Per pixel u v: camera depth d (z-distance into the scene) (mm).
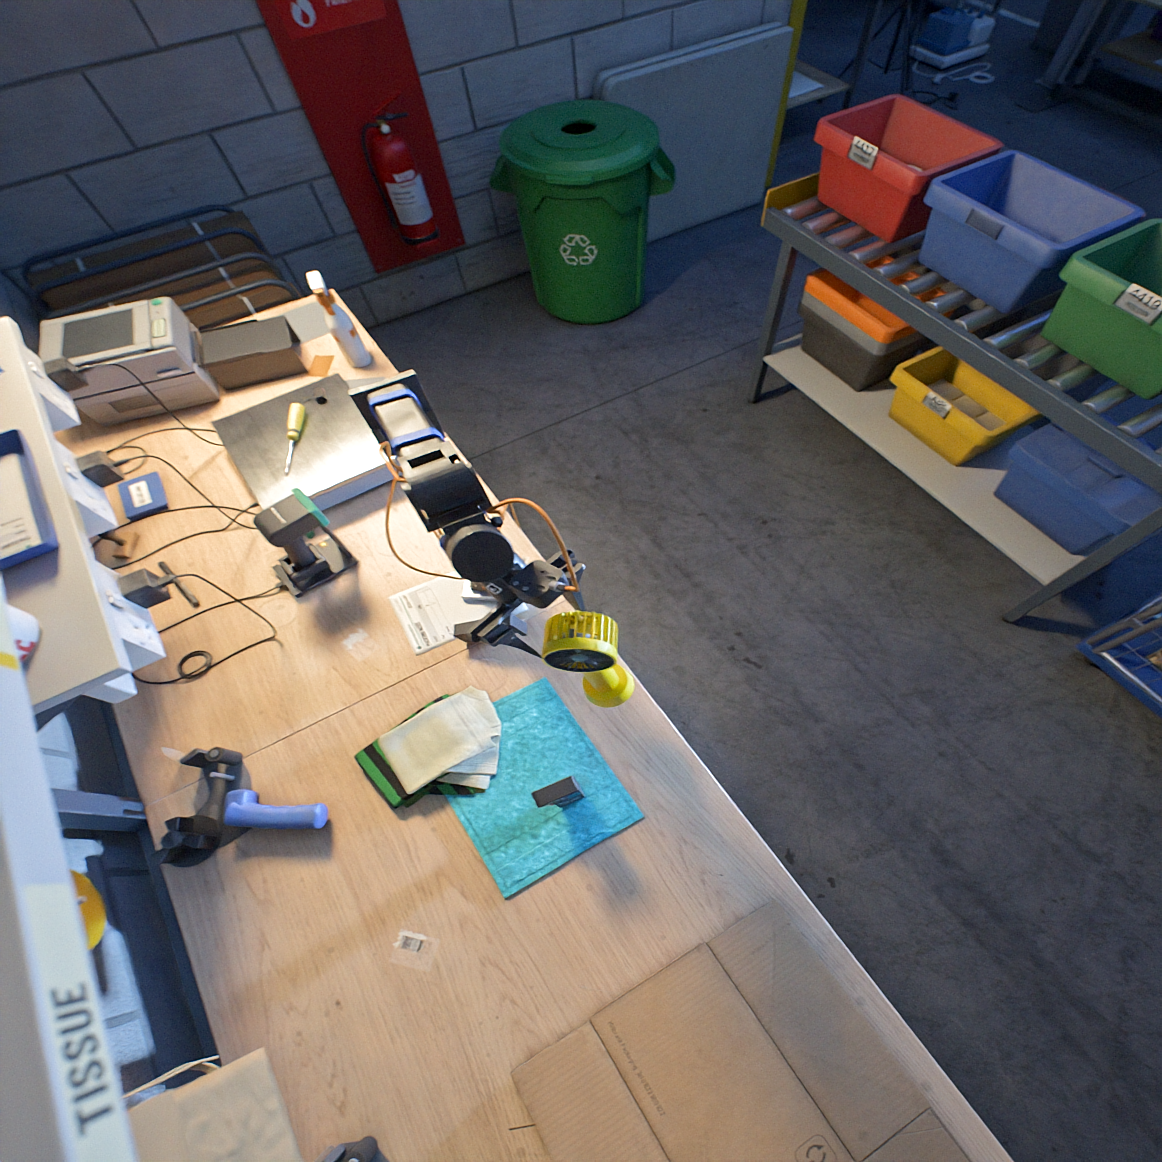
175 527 1211
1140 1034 1474
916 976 1545
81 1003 257
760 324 2775
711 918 849
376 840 913
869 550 2167
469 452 2451
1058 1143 1382
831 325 2051
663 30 2427
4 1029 238
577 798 901
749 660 1977
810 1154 715
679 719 1889
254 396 1386
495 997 812
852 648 1986
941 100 3728
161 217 2119
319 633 1086
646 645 2014
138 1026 801
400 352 2756
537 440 2471
